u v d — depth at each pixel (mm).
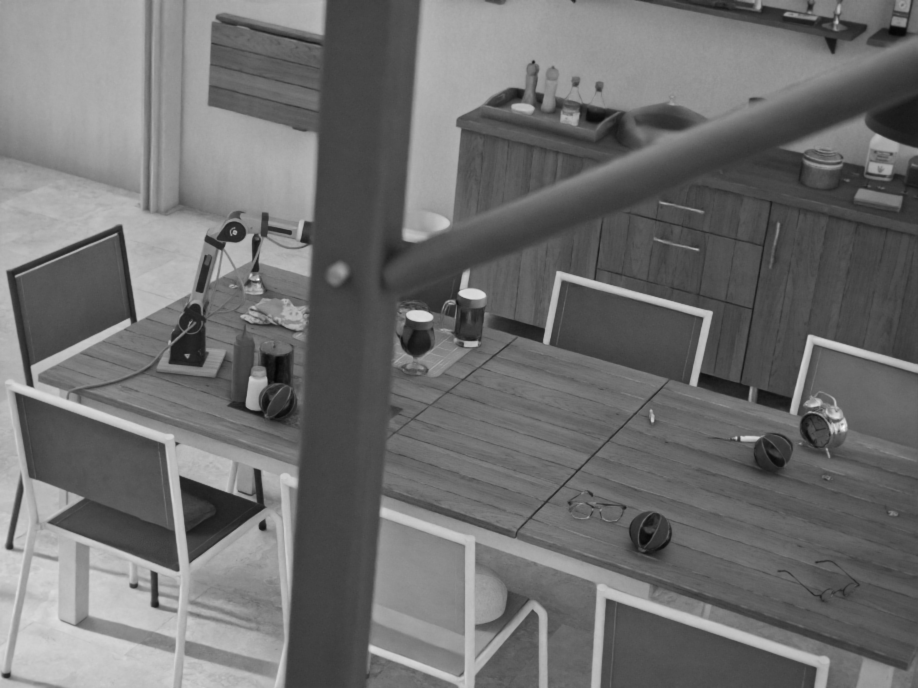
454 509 4163
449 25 7044
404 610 4047
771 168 6360
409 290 1675
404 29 1586
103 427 4231
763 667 3613
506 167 6586
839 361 4980
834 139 6493
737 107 6618
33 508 4527
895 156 6297
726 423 4710
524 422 4605
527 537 4091
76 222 7637
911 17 6229
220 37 7442
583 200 1552
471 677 4051
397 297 1718
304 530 1813
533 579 5337
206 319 5020
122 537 4515
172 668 4779
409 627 4253
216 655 4848
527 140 6485
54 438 4344
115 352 4771
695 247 6307
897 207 6030
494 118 6602
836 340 6223
